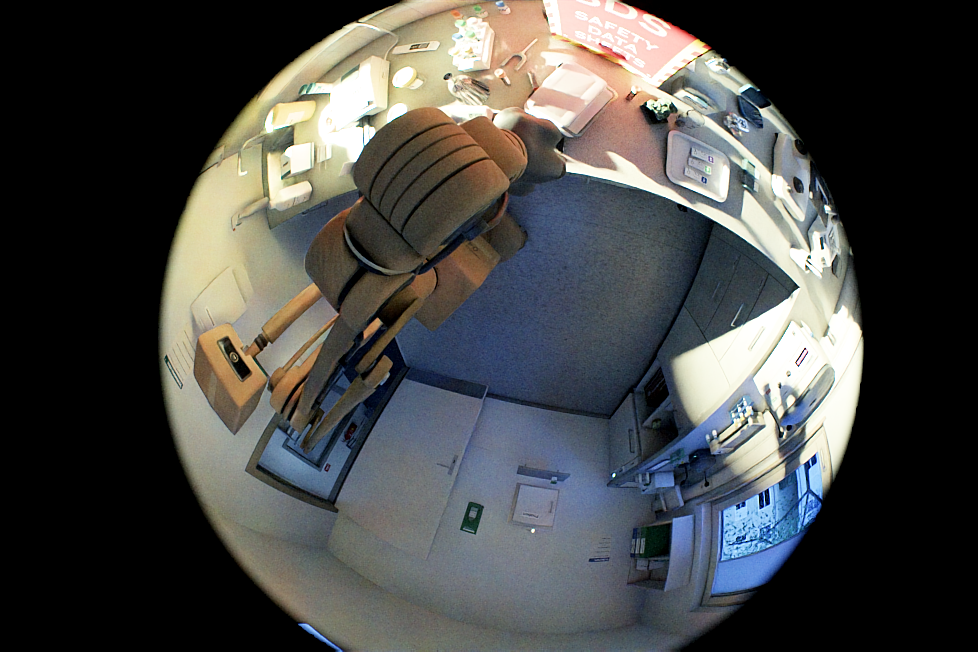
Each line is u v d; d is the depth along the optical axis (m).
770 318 0.436
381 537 1.115
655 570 0.873
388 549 1.131
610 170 0.341
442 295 0.718
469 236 0.117
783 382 0.347
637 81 0.159
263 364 0.728
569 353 1.899
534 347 1.947
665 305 1.366
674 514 1.151
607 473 1.848
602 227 1.164
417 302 0.162
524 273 1.509
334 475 3.113
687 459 1.112
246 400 0.170
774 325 0.411
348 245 0.107
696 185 0.282
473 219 0.102
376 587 0.736
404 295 0.159
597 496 1.671
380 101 0.239
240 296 0.462
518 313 1.748
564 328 1.739
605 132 0.284
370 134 0.334
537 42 0.135
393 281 0.133
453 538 1.348
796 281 0.238
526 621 0.702
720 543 0.510
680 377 1.147
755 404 0.625
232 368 0.156
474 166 0.080
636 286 1.349
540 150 0.150
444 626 0.520
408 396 2.294
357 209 0.097
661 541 1.019
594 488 1.738
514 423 2.309
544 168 0.162
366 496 1.378
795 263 0.212
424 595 0.837
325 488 2.756
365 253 0.112
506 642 0.421
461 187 0.080
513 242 1.124
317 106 0.197
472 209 0.088
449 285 0.685
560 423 2.318
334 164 0.390
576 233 1.236
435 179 0.075
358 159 0.064
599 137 0.296
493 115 0.304
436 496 1.512
